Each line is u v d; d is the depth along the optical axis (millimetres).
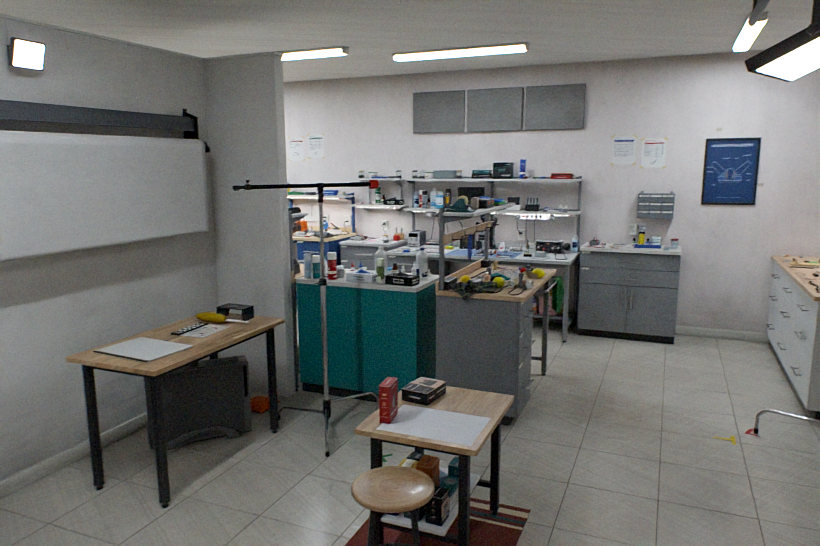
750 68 1593
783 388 4763
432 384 3001
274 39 4975
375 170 7291
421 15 4201
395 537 2890
